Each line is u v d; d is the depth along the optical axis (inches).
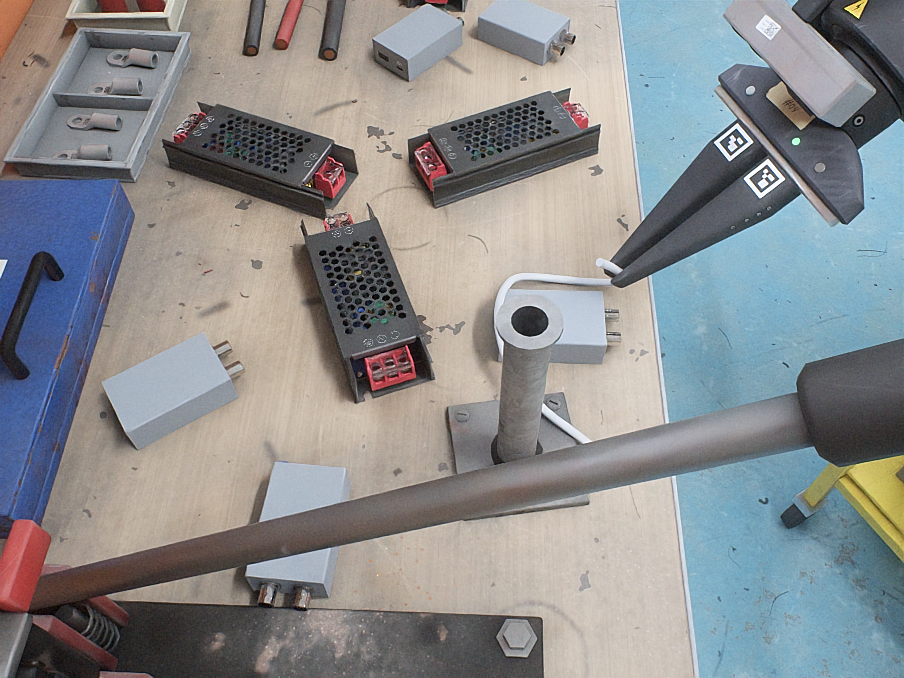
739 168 20.28
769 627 51.96
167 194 26.44
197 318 23.63
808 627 51.92
